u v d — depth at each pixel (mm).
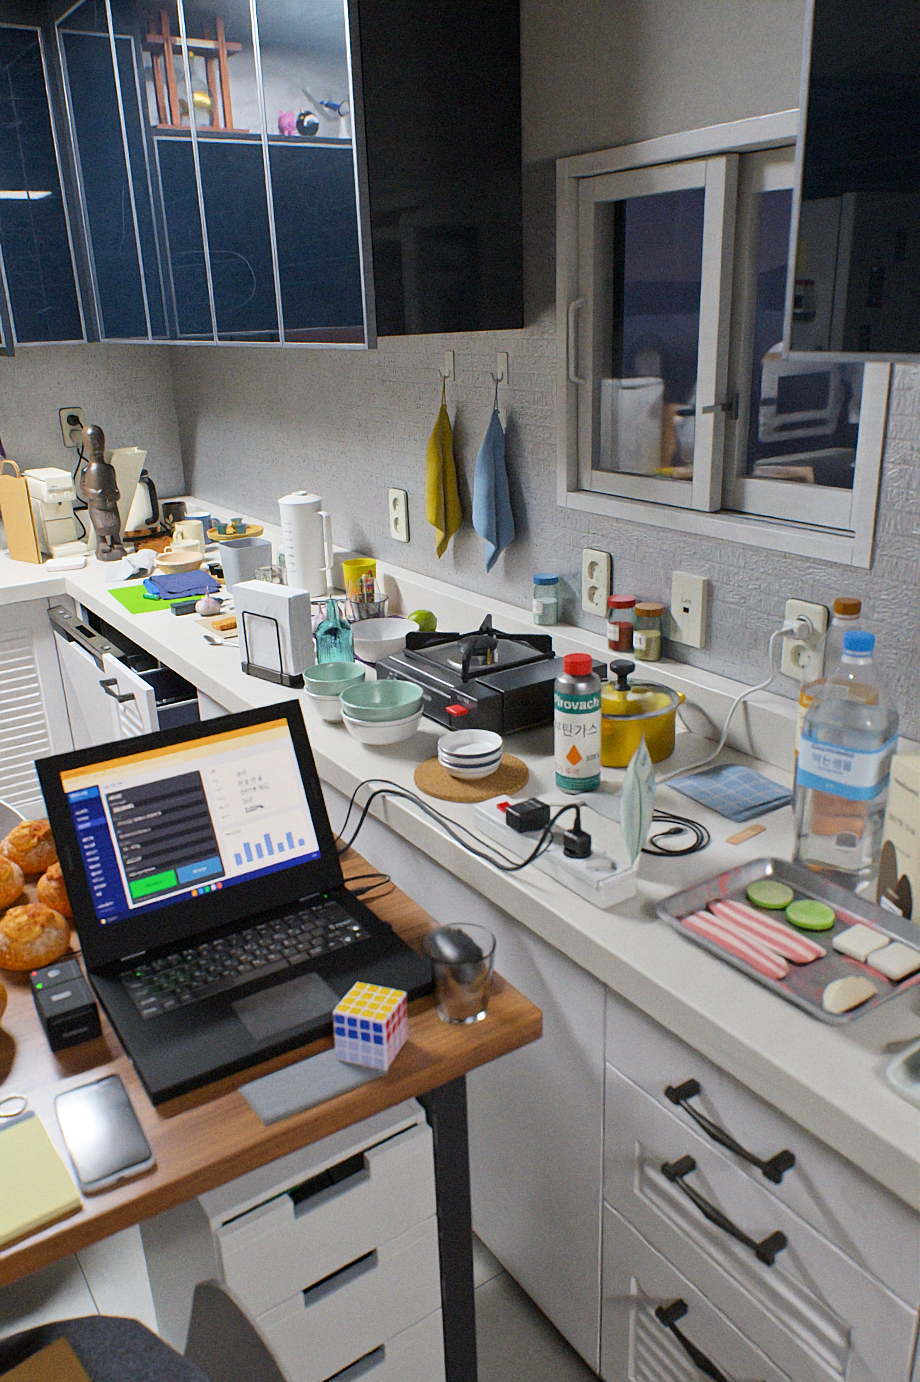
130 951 1346
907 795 1182
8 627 3012
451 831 1474
